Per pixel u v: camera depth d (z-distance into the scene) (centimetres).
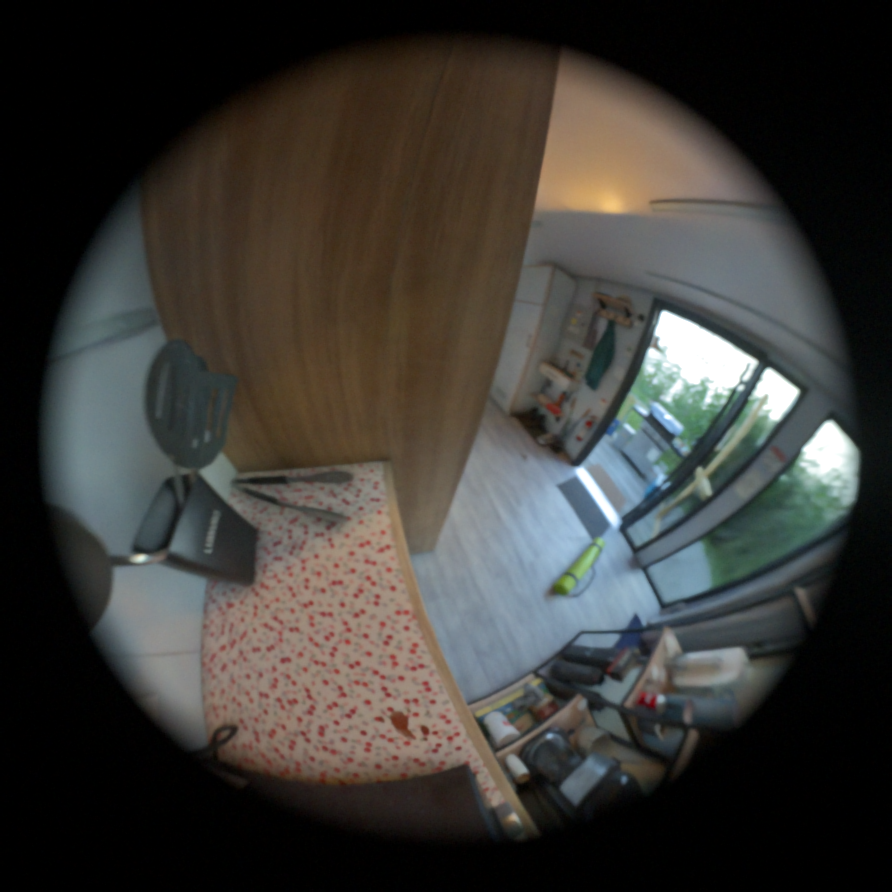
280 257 6.3
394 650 10.0
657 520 108.8
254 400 15.7
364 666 7.1
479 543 107.4
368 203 5.9
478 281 17.0
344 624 11.0
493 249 13.7
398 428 29.8
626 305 70.8
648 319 62.4
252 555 11.3
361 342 18.6
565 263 98.0
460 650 49.5
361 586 16.0
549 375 177.7
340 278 11.9
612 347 107.8
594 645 36.3
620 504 140.0
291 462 25.6
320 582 14.3
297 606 10.2
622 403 117.8
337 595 13.9
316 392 20.3
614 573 79.7
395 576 18.3
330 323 15.2
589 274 94.0
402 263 13.2
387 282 14.4
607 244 37.5
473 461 164.9
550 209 33.0
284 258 6.7
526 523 122.1
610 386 126.3
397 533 23.5
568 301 135.1
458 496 134.7
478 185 6.0
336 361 18.8
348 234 8.2
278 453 23.2
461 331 21.8
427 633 12.8
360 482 28.5
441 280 16.0
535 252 101.9
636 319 75.8
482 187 6.2
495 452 178.5
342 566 17.3
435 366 24.4
